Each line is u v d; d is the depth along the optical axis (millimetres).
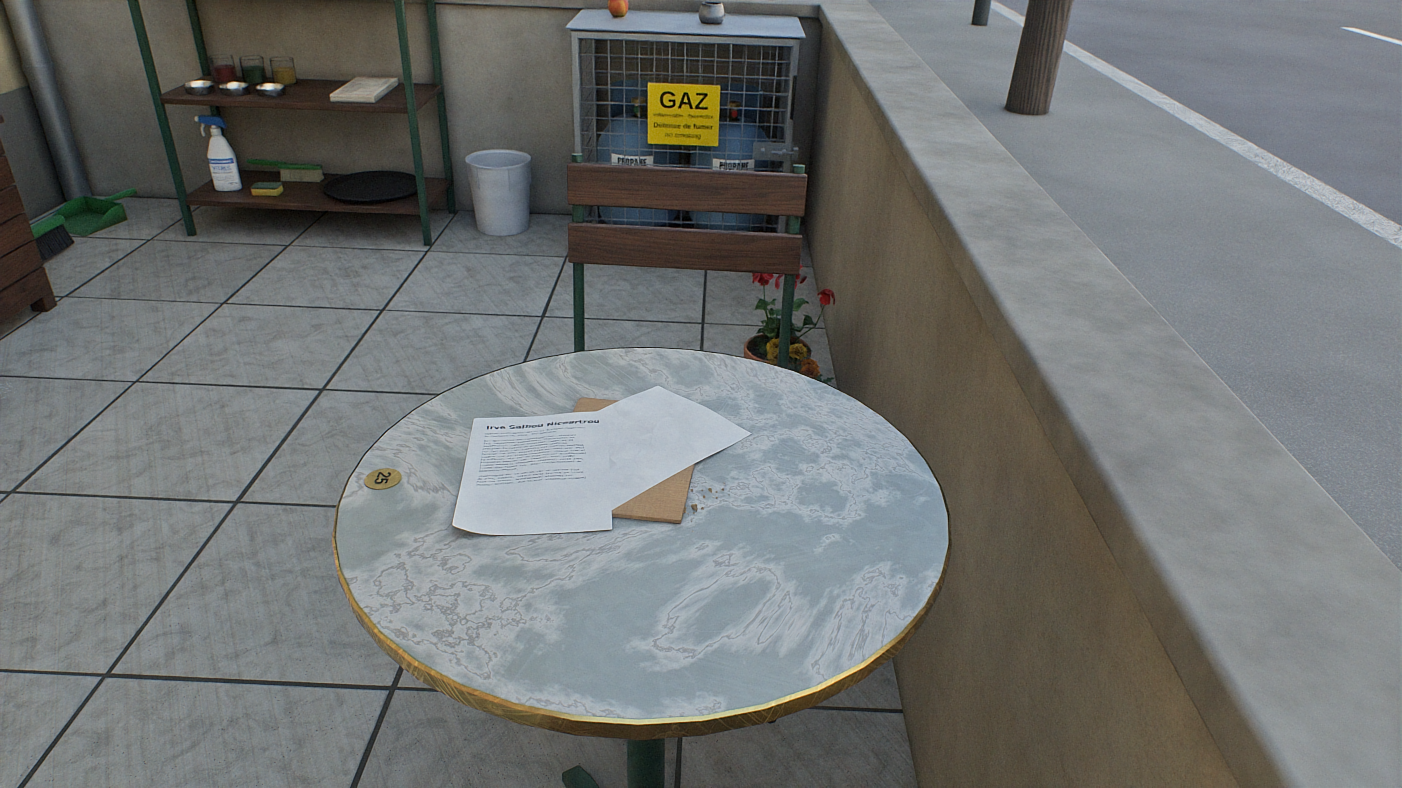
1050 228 1347
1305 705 589
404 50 3091
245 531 1995
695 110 3124
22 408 2390
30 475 2146
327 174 3682
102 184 3772
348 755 1516
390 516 884
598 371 1142
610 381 1122
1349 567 707
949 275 1431
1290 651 629
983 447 1220
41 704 1584
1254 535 738
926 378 1553
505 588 804
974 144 1735
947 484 1391
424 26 3432
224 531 1992
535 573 821
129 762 1491
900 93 2094
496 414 1049
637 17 3209
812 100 3524
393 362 2664
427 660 730
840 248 2660
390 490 920
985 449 1211
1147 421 885
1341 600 675
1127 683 787
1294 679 607
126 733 1538
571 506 899
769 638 762
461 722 1579
